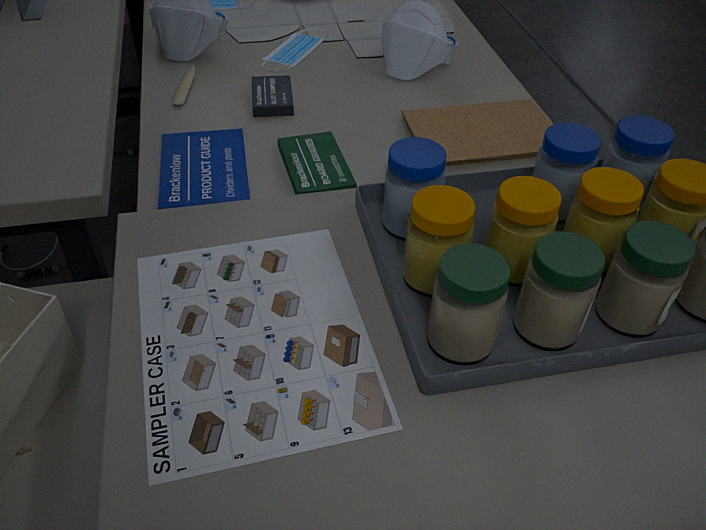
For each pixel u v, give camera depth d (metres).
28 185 0.824
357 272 0.724
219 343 0.646
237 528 0.513
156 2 1.282
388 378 0.621
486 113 1.139
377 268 0.722
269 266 0.727
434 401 0.603
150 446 0.562
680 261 0.592
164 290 0.697
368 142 1.095
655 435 0.583
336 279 0.715
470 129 1.100
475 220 0.790
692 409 0.604
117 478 0.541
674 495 0.542
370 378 0.620
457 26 1.437
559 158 0.730
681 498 0.540
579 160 0.724
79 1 1.239
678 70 3.055
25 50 1.089
